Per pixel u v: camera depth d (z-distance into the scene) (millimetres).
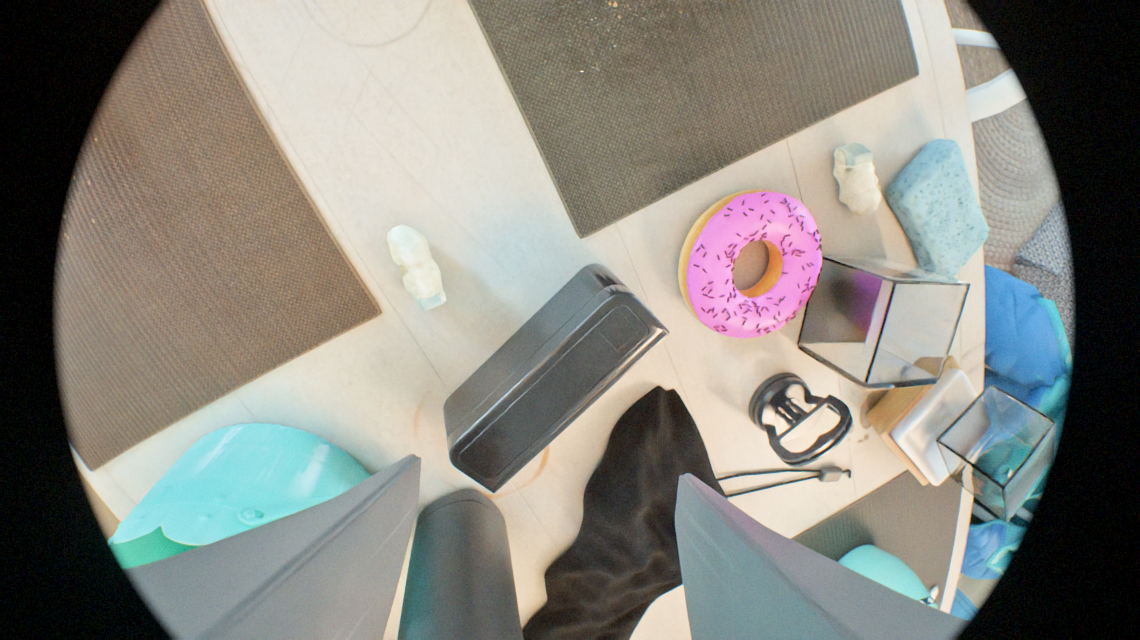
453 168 265
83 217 226
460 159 264
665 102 273
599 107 266
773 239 289
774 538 67
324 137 246
